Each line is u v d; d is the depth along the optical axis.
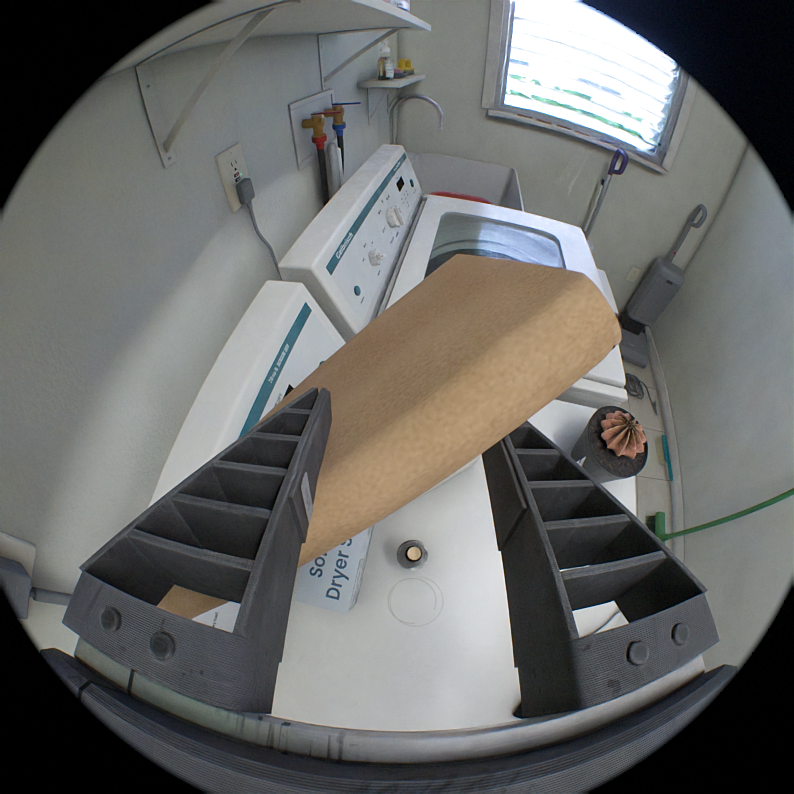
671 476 1.296
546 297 0.071
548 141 1.122
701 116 0.598
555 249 0.832
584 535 0.057
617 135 0.954
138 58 0.117
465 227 0.887
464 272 0.135
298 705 0.311
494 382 0.068
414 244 0.775
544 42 0.683
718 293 1.080
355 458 0.078
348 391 0.119
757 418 0.787
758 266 0.741
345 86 0.645
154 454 0.408
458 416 0.070
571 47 0.656
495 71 0.881
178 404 0.454
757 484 0.718
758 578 0.538
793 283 0.526
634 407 1.591
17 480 0.166
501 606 0.392
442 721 0.302
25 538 0.165
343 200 0.597
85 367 0.263
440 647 0.365
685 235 1.145
